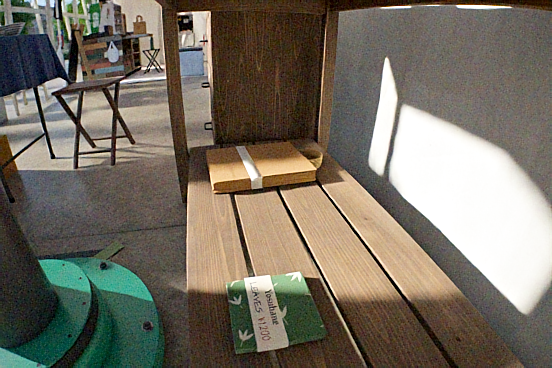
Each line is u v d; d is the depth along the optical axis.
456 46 0.585
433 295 0.433
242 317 0.385
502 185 0.510
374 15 0.865
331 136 1.348
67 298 0.454
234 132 1.064
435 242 0.744
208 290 0.442
